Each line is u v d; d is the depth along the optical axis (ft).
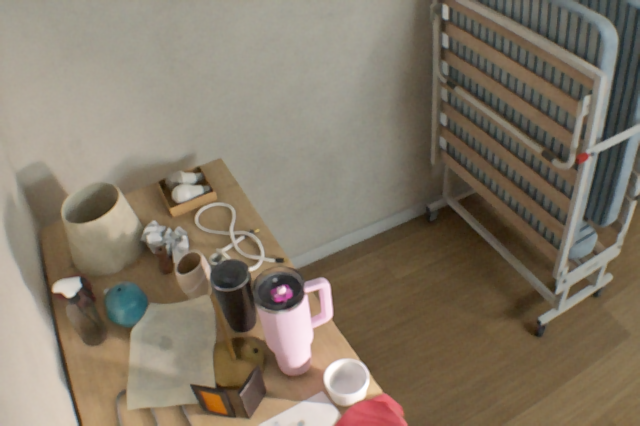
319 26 6.266
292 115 6.788
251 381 3.748
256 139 6.744
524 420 6.198
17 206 4.991
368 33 6.609
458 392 6.588
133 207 5.648
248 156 6.827
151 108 5.890
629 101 5.491
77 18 4.956
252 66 6.176
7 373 2.814
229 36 5.844
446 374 6.791
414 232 8.596
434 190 8.725
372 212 8.360
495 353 6.932
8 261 3.887
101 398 4.044
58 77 5.189
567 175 5.683
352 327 7.439
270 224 7.590
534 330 7.113
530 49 5.472
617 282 7.510
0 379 2.649
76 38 5.063
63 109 5.401
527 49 5.513
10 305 3.479
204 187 5.607
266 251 5.065
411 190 8.483
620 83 5.517
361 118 7.292
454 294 7.683
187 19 5.518
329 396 3.976
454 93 7.020
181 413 3.935
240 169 6.879
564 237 5.948
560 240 6.244
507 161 6.560
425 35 6.998
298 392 4.018
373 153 7.723
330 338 4.345
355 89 6.991
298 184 7.428
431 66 7.328
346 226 8.274
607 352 6.709
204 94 6.098
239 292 4.083
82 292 4.580
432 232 8.565
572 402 6.274
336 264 8.262
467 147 7.217
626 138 5.722
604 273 7.658
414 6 6.673
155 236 5.074
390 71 7.076
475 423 6.257
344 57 6.653
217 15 5.645
